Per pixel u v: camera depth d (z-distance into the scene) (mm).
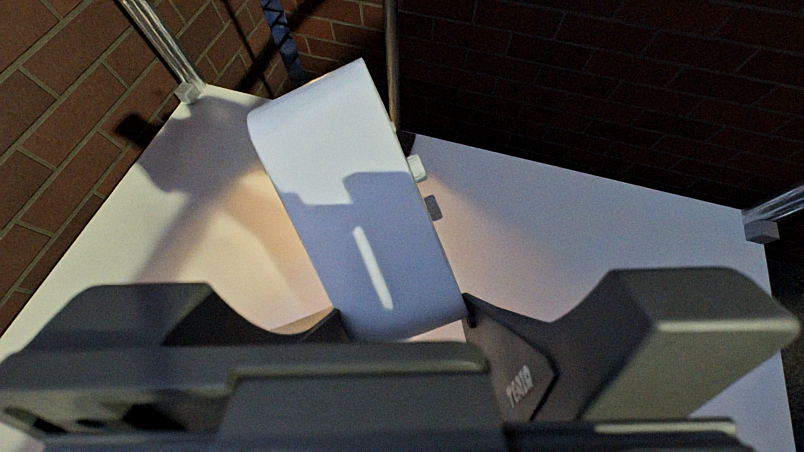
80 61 612
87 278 510
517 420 88
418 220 117
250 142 615
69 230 674
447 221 545
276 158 115
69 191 654
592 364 54
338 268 121
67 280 509
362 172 114
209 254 524
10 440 422
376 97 110
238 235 538
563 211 551
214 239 535
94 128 666
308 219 118
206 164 596
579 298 491
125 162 746
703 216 545
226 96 663
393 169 114
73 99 618
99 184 705
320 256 121
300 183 116
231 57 960
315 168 115
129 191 574
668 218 544
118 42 665
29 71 549
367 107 110
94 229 544
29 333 477
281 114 113
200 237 537
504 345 95
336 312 119
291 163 115
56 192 633
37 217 615
